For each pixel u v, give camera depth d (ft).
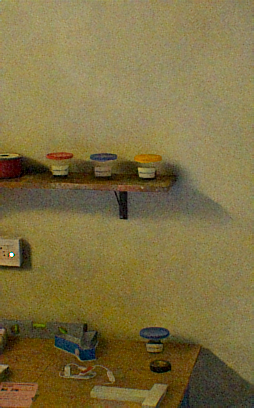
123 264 10.417
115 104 10.076
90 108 10.132
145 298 10.451
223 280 10.256
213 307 10.337
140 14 9.837
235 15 9.669
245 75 9.776
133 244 10.351
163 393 9.037
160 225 10.256
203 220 10.162
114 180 9.875
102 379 9.495
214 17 9.711
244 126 9.885
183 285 10.346
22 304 10.722
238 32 9.699
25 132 10.310
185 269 10.306
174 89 9.935
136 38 9.896
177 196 10.159
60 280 10.583
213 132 9.954
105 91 10.067
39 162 10.351
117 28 9.909
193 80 9.881
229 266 10.214
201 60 9.825
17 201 10.485
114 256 10.416
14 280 10.680
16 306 10.740
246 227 10.096
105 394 9.026
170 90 9.944
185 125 9.991
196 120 9.960
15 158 9.987
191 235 10.218
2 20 10.105
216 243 10.188
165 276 10.361
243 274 10.204
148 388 9.278
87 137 10.201
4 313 10.784
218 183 10.054
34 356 10.075
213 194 10.087
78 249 10.473
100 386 9.176
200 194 10.111
